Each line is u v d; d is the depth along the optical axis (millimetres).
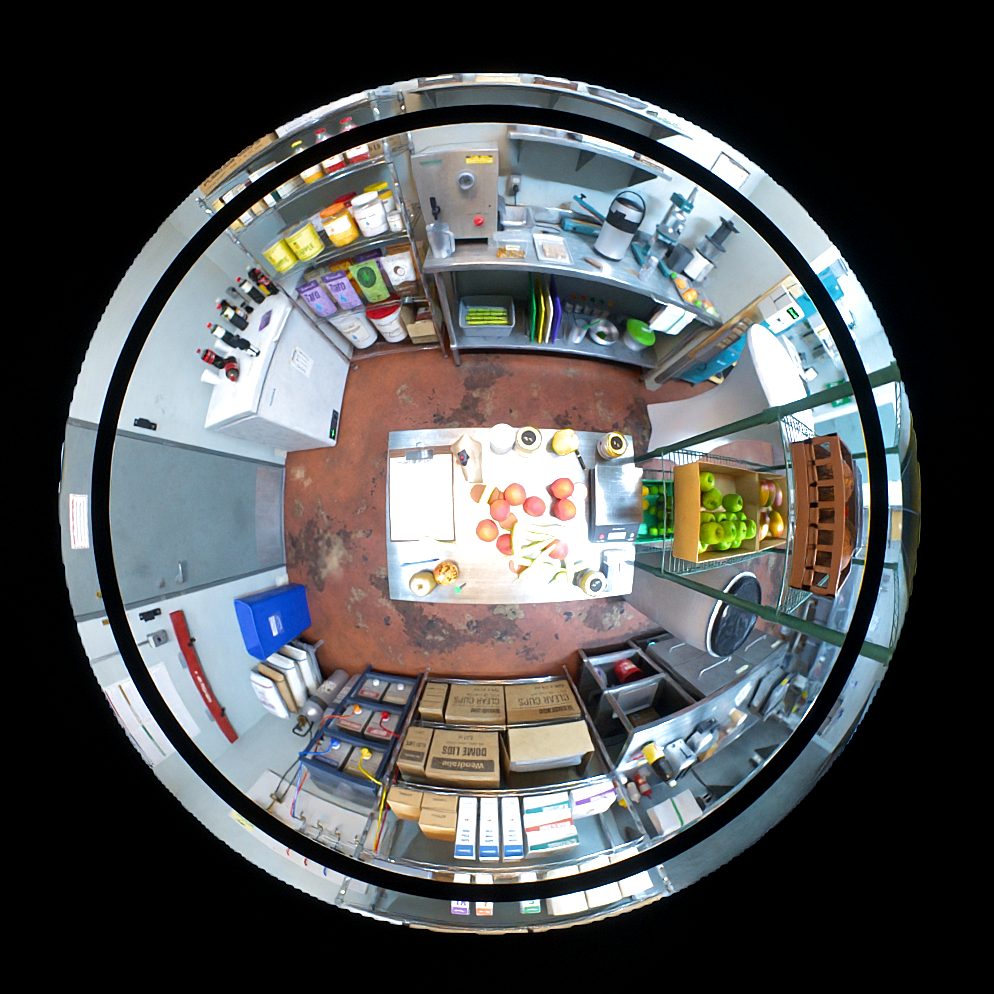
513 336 1296
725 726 601
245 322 671
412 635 1510
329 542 1524
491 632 1512
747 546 503
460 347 1309
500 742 887
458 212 468
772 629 1501
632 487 622
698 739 533
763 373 448
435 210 430
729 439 919
